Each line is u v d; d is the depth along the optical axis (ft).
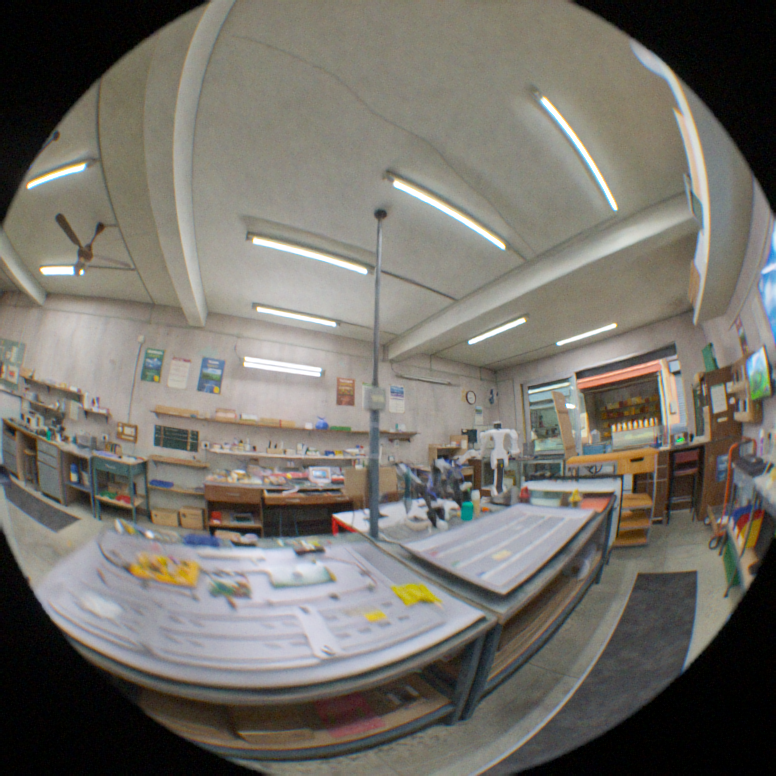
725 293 2.254
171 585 1.174
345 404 12.461
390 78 2.138
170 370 8.345
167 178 2.601
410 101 2.608
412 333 12.570
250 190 4.294
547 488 6.032
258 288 8.431
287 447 10.557
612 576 3.472
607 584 3.259
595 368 13.071
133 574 0.989
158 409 7.559
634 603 2.023
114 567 0.882
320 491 8.261
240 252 6.381
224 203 4.461
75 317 5.332
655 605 1.493
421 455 14.168
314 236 6.165
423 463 14.126
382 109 2.789
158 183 2.599
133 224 3.859
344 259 7.108
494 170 3.943
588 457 7.018
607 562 4.141
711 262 1.849
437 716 0.913
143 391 7.474
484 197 4.739
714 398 3.634
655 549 3.452
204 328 9.485
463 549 3.036
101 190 2.133
